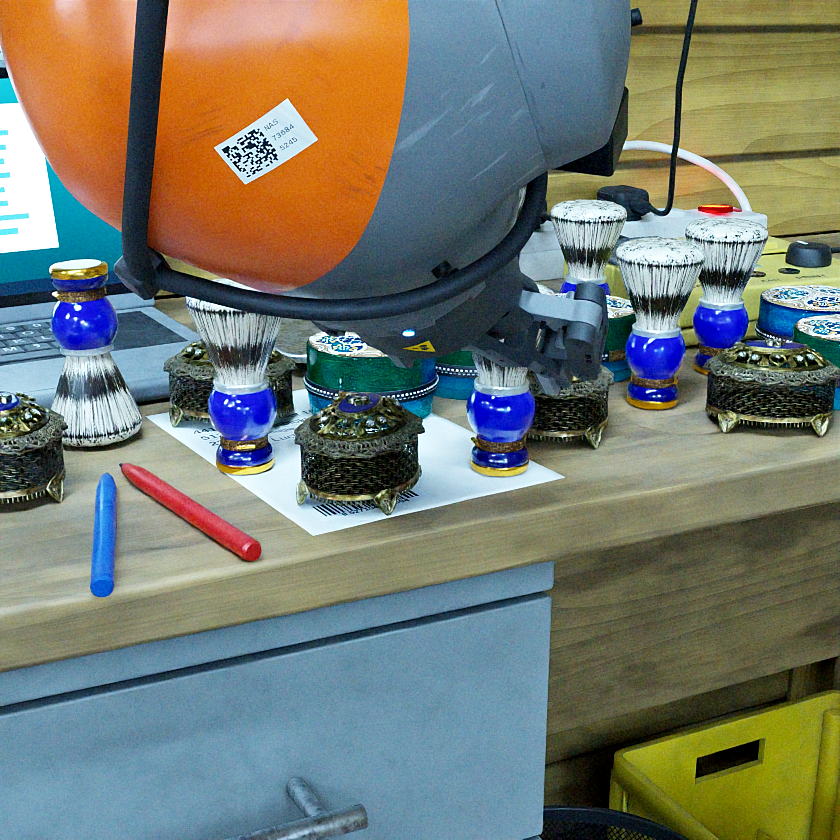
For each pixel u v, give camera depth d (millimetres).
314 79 326
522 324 561
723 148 1310
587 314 556
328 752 685
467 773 728
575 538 695
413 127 342
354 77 329
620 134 567
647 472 731
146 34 288
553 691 1340
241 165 334
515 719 732
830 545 1453
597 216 929
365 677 682
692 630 1399
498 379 708
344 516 670
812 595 1462
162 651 628
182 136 327
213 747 654
